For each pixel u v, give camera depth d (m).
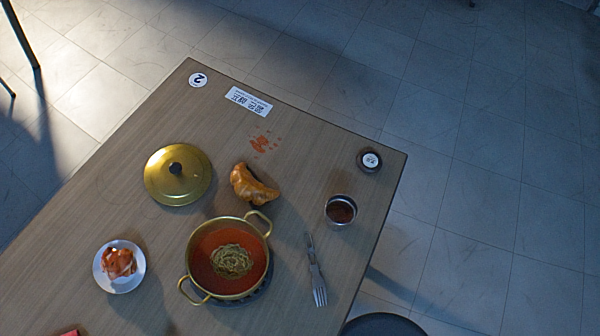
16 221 1.255
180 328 0.591
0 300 0.534
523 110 2.093
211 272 0.670
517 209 1.585
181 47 2.237
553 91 2.232
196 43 2.279
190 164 0.880
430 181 1.703
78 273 0.633
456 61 2.386
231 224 0.742
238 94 1.098
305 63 2.253
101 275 0.634
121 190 0.811
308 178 0.911
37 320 0.529
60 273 0.622
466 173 1.745
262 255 0.715
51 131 1.645
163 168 0.859
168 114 1.010
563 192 1.653
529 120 2.034
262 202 0.814
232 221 0.730
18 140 1.561
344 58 2.318
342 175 0.926
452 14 2.781
